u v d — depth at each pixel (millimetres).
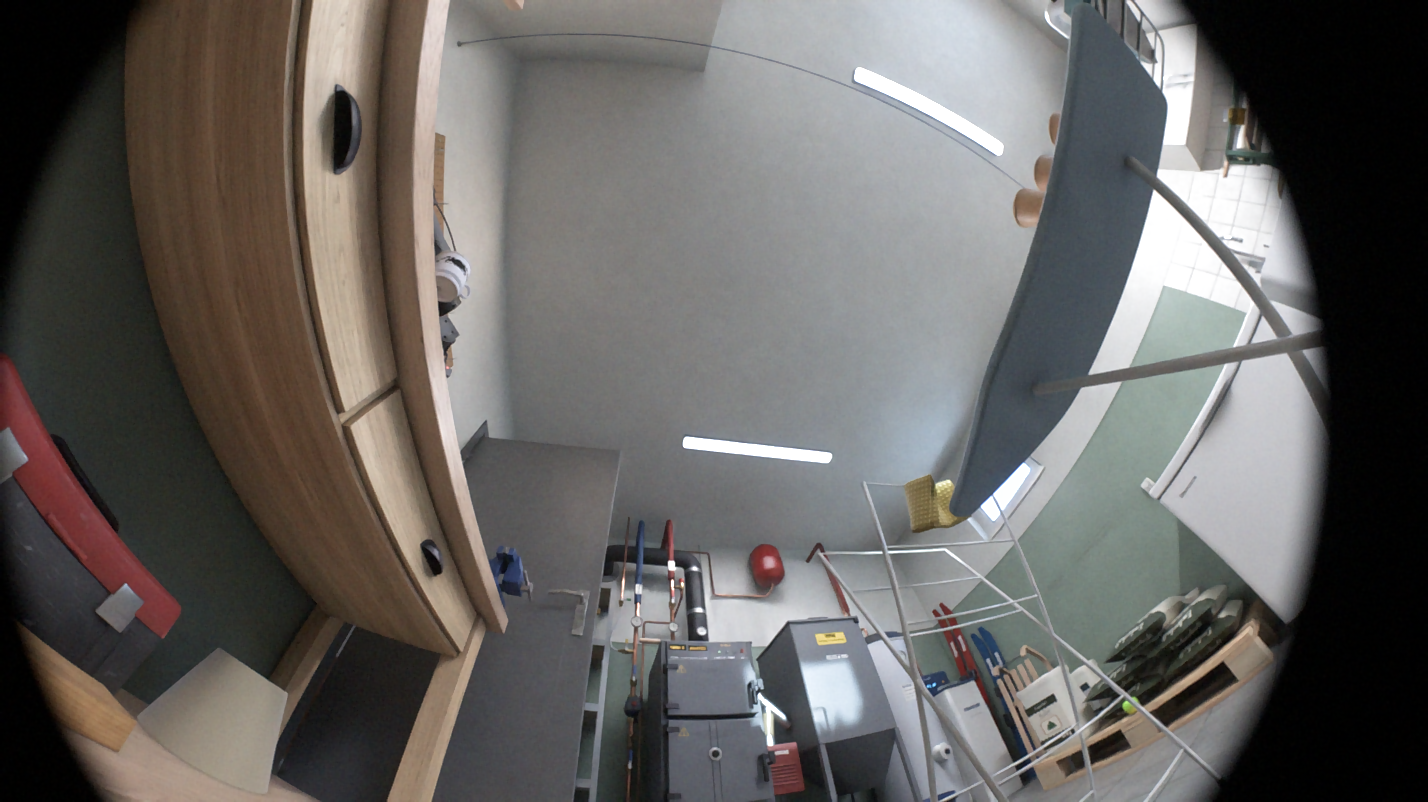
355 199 285
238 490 421
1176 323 740
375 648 805
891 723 1208
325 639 624
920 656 2150
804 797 1333
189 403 352
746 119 1471
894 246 1777
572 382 2292
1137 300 969
